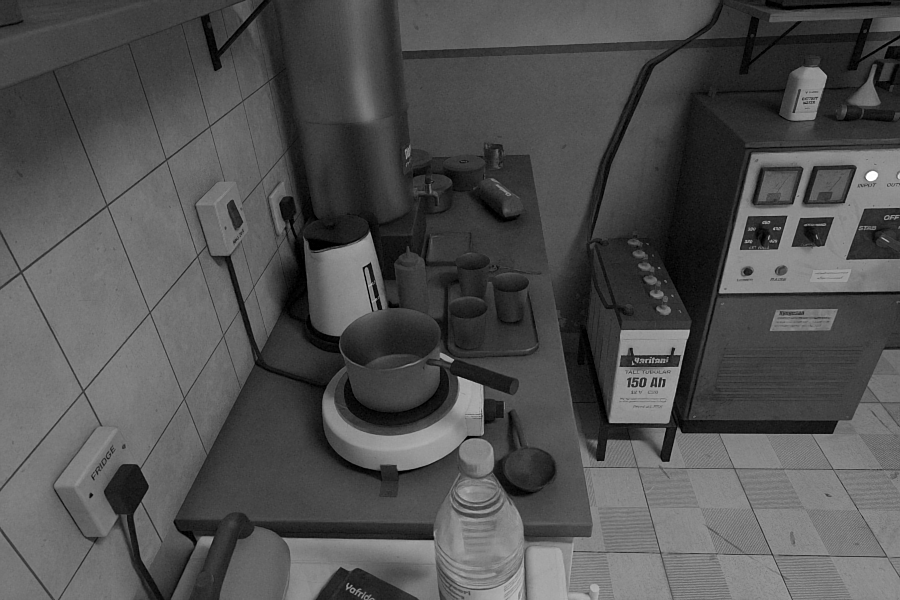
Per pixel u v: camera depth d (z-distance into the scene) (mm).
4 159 536
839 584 1558
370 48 1093
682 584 1578
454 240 1467
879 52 1753
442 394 886
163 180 796
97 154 663
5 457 534
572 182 2027
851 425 2019
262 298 1134
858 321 1691
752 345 1757
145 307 752
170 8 517
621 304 1711
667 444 1881
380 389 825
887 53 1748
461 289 1238
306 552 785
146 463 750
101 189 669
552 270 2223
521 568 572
